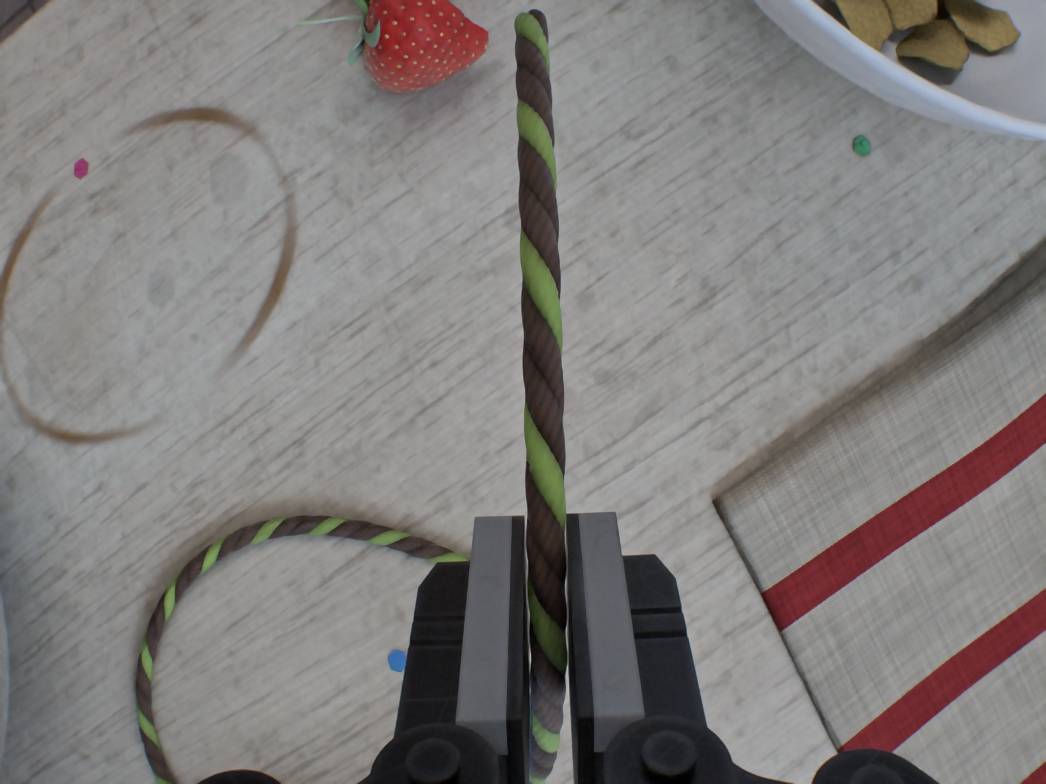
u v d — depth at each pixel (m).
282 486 0.269
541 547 0.110
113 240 0.274
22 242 0.274
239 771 0.078
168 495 0.269
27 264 0.274
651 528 0.267
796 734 0.263
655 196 0.272
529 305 0.109
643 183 0.272
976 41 0.246
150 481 0.270
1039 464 0.262
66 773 0.265
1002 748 0.258
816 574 0.262
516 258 0.271
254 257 0.273
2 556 0.269
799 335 0.269
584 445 0.268
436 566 0.114
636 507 0.267
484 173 0.273
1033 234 0.269
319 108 0.275
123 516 0.269
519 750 0.085
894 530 0.261
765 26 0.274
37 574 0.269
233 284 0.272
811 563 0.262
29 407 0.272
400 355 0.270
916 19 0.243
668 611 0.104
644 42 0.274
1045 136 0.181
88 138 0.276
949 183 0.270
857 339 0.268
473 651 0.093
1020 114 0.215
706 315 0.270
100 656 0.267
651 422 0.268
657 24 0.274
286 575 0.268
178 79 0.276
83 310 0.273
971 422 0.262
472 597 0.101
